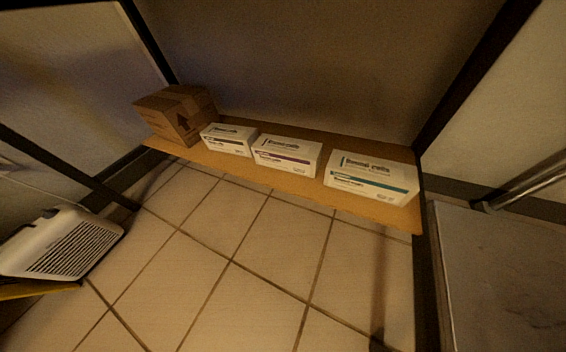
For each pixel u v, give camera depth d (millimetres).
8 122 473
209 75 681
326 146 527
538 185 400
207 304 467
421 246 315
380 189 344
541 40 276
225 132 509
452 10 298
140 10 579
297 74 525
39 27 476
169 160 960
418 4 311
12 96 468
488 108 381
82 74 586
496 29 253
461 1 285
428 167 570
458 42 325
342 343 386
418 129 490
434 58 359
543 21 261
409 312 410
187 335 423
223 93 727
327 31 407
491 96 362
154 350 407
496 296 354
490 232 447
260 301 461
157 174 885
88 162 668
